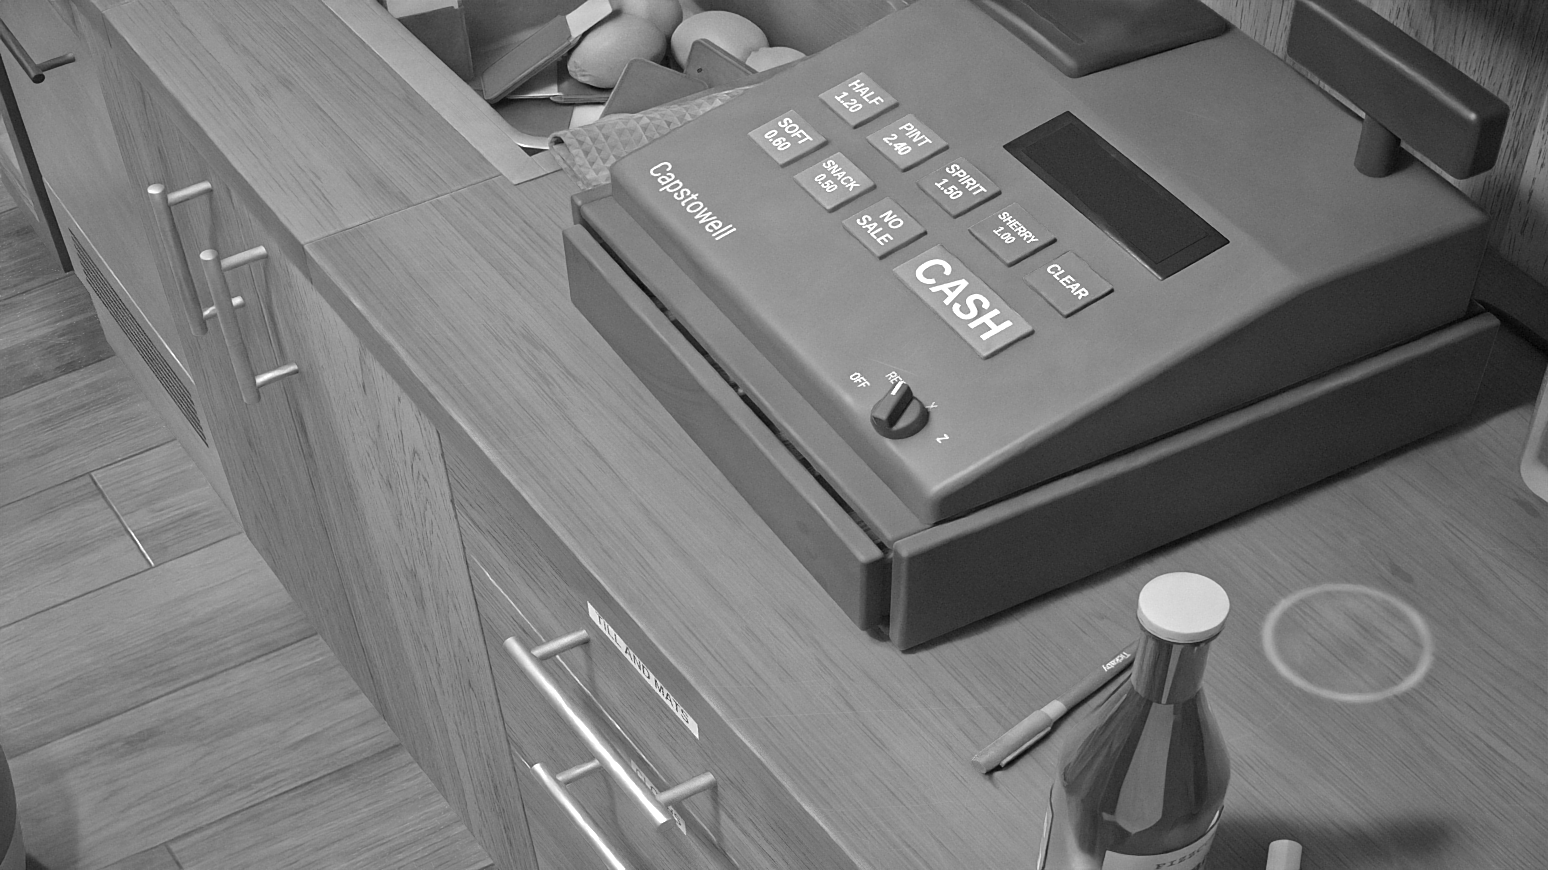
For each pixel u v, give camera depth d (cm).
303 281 142.2
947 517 103.7
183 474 240.0
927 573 104.3
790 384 110.5
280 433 175.6
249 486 202.6
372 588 174.6
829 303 109.8
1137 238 107.0
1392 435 116.4
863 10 152.8
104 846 205.1
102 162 194.3
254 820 207.3
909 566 103.1
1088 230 108.3
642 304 116.6
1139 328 104.0
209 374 191.5
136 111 163.5
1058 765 89.5
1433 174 108.9
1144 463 106.3
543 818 162.8
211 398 196.8
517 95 162.9
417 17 160.7
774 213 114.2
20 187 251.3
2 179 258.6
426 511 144.3
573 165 135.9
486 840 189.3
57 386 250.5
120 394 249.3
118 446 243.3
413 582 159.5
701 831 125.7
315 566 192.9
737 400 111.4
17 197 253.8
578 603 123.3
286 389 164.6
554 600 127.5
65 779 210.7
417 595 160.6
